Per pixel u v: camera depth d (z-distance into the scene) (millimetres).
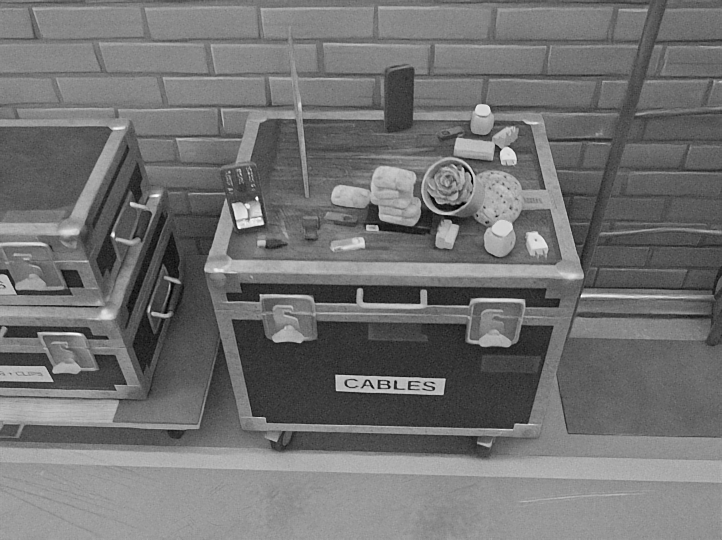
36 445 1536
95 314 1264
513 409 1334
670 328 1745
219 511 1421
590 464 1482
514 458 1495
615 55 1397
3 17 1391
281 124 1403
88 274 1219
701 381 1620
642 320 1765
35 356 1345
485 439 1432
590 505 1417
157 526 1400
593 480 1456
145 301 1416
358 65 1433
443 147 1336
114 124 1377
